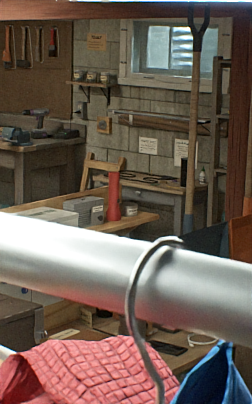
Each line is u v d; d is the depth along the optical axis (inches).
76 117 310.27
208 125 278.97
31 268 18.31
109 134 303.15
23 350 129.30
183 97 284.46
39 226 18.68
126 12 146.66
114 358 24.17
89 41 302.29
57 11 135.07
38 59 312.65
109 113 301.90
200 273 16.27
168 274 16.55
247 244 179.59
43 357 24.32
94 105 305.02
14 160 293.84
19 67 320.45
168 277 16.52
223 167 265.57
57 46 309.22
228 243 171.25
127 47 292.46
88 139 308.59
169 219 294.09
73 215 140.62
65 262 17.81
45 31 311.32
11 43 321.01
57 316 151.94
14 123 325.65
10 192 333.01
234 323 15.74
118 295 17.13
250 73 178.12
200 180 280.22
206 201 281.45
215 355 21.43
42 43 312.84
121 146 300.98
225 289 15.87
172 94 286.58
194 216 288.67
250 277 15.82
